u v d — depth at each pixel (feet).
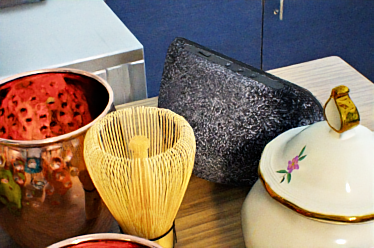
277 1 6.703
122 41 2.132
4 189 1.234
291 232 1.136
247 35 6.777
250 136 1.424
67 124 1.505
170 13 6.308
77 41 2.142
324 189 1.095
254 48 6.894
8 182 1.222
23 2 2.415
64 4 2.406
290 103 1.402
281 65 7.147
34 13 2.346
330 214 1.069
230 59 1.542
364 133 1.139
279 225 1.155
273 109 1.411
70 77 1.409
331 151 1.105
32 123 1.483
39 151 1.192
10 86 1.387
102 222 1.338
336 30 7.190
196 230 1.445
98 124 1.247
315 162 1.109
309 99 1.403
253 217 1.204
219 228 1.448
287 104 1.403
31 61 2.034
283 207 1.148
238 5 6.551
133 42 2.123
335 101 1.100
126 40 2.137
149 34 6.337
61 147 1.201
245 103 1.435
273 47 6.982
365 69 7.650
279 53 7.053
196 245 1.405
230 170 1.468
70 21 2.277
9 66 2.011
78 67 2.041
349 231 1.105
